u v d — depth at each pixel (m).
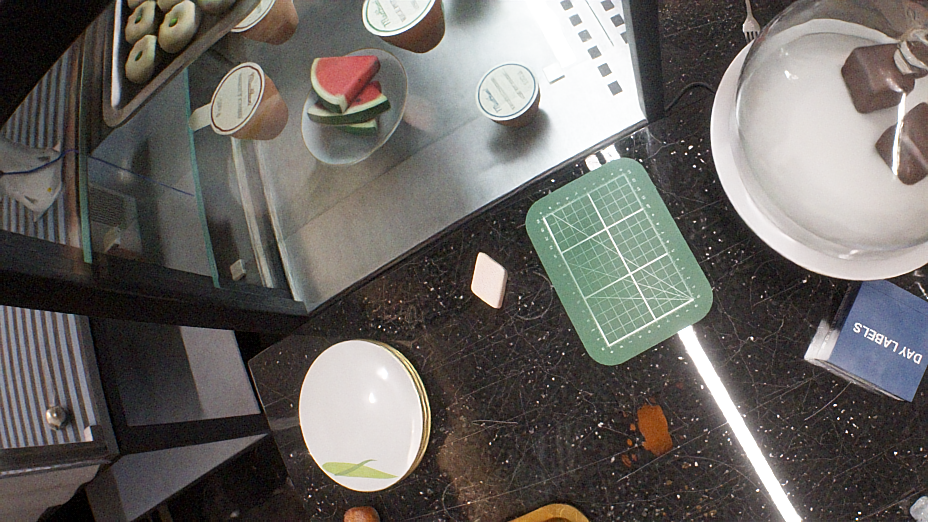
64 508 0.929
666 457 0.462
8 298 0.186
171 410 1.063
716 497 0.455
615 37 0.618
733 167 0.394
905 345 0.439
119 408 0.634
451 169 0.579
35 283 0.200
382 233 0.563
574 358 0.478
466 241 0.497
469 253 0.495
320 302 0.546
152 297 0.313
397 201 0.571
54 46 0.122
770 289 0.493
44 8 0.107
